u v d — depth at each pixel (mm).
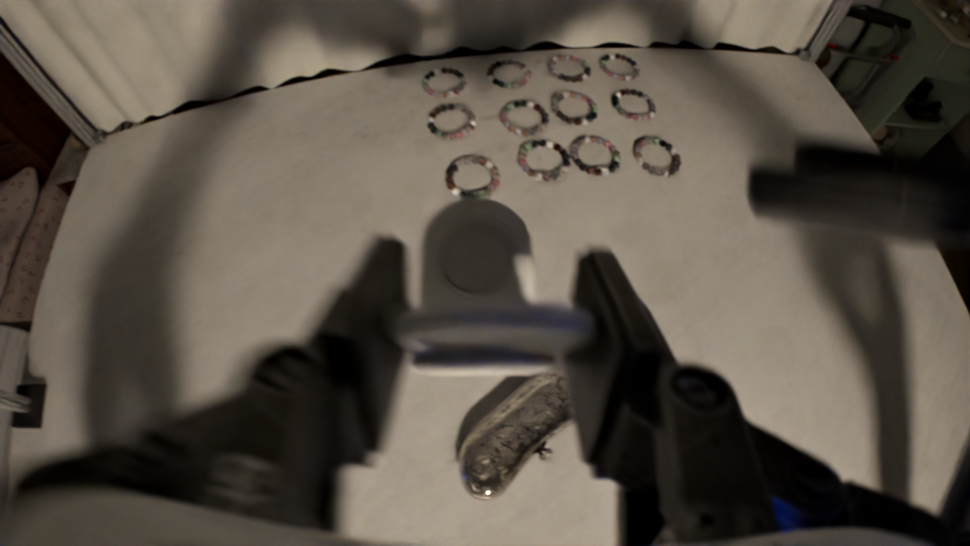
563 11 608
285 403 51
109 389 417
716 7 599
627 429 61
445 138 563
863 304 451
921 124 1319
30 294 949
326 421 60
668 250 490
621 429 63
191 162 570
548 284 473
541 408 388
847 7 555
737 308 455
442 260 144
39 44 432
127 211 535
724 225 505
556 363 434
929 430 369
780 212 62
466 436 403
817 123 599
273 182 545
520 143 564
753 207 63
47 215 1036
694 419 51
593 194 526
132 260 497
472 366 95
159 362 434
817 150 60
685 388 57
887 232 55
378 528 364
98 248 507
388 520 367
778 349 431
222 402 57
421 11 578
